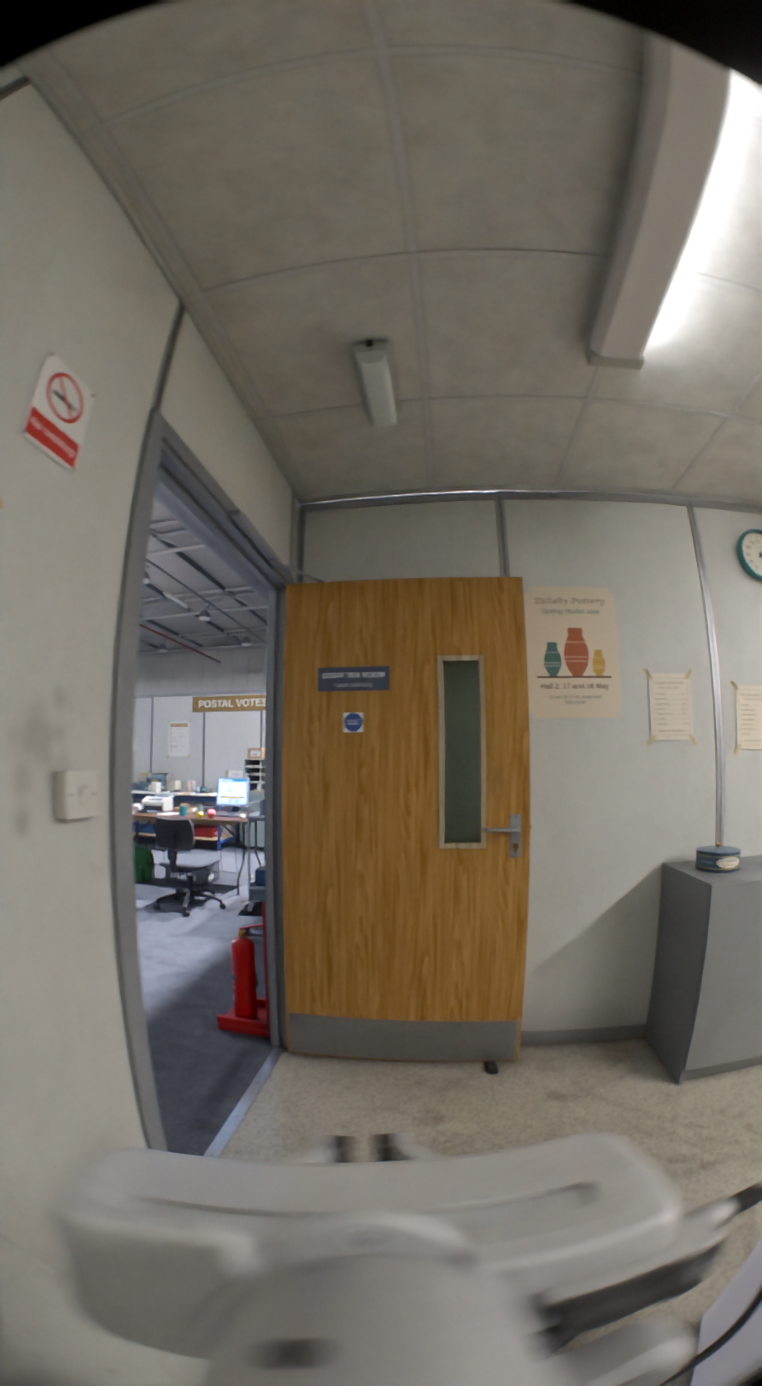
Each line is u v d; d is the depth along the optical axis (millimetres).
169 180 587
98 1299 60
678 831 1817
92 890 815
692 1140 1046
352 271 933
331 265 908
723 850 1565
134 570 932
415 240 825
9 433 568
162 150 496
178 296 958
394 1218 86
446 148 549
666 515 1902
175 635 26020
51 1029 651
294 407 1500
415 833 1835
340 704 1903
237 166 584
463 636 1864
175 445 1048
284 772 1912
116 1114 762
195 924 3489
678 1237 72
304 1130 1339
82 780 764
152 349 908
